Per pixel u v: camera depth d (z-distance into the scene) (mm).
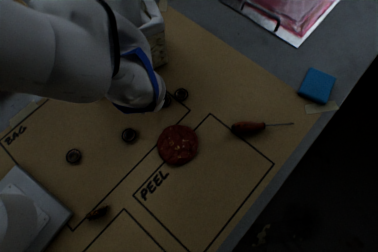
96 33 223
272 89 519
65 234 429
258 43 565
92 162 475
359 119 1427
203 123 496
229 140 481
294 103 505
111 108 517
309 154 1363
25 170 474
